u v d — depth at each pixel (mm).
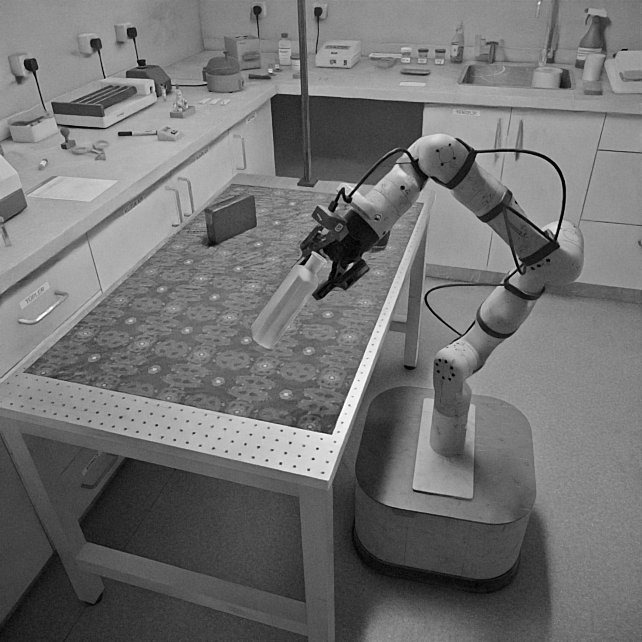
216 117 2175
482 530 1462
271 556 1713
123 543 1757
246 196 1734
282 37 2812
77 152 1875
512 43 2818
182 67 2874
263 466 1035
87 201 1565
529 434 1675
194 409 1154
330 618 1307
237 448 1069
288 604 1359
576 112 2329
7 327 1338
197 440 1087
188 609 1588
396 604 1588
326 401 1165
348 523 1799
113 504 1873
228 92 2467
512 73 2764
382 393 1828
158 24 2809
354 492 1894
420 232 1758
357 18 2949
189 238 1753
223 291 1507
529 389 2278
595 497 1860
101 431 1117
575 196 2507
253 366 1258
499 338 1316
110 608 1594
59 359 1290
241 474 1084
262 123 2564
